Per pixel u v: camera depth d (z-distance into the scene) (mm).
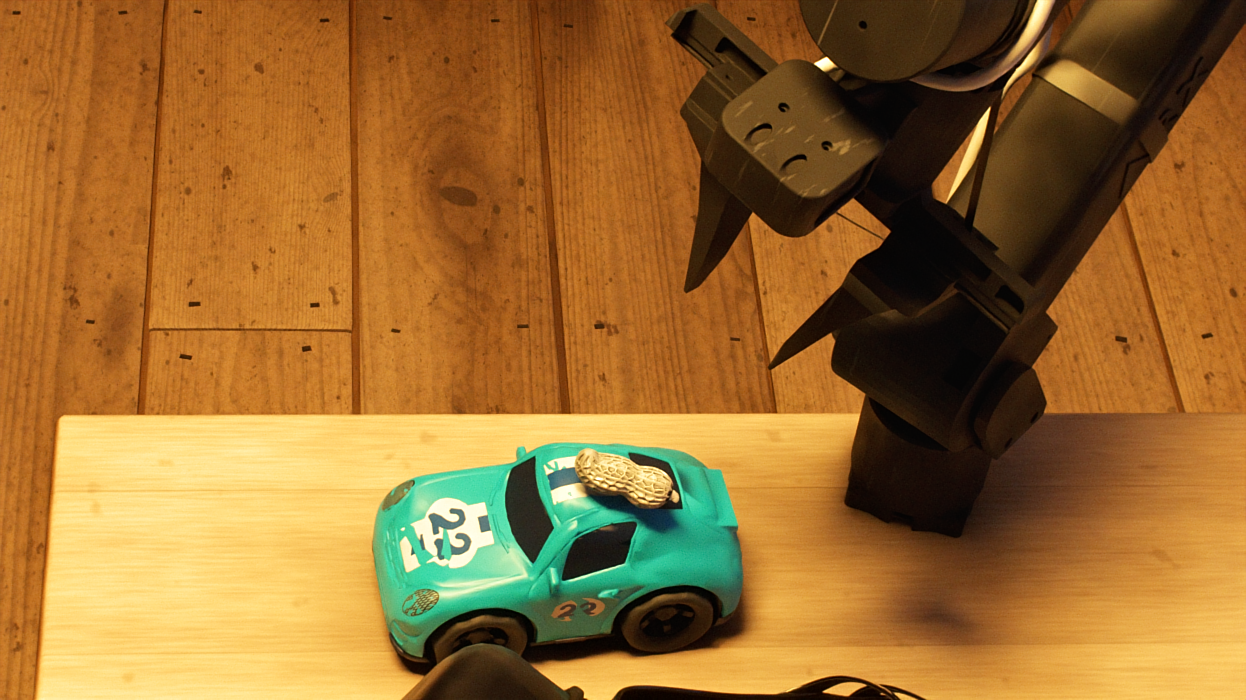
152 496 1164
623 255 2327
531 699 888
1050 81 1096
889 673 1128
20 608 2025
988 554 1176
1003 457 1215
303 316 2251
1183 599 1167
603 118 2445
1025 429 1139
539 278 2301
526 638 1099
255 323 2241
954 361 1082
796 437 1214
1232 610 1165
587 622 1104
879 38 863
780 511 1184
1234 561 1183
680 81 2486
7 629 2011
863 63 869
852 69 872
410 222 2335
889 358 1093
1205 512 1201
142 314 2241
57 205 2318
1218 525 1197
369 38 2496
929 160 949
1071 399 2251
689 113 977
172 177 2353
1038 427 1229
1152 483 1211
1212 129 2496
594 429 1208
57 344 2209
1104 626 1153
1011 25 881
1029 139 1095
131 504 1160
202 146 2382
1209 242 2392
